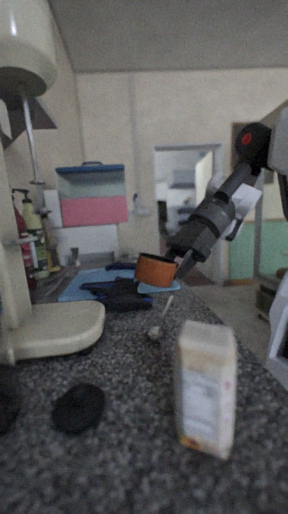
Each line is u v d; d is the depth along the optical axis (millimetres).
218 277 3132
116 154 2625
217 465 160
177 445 175
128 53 2207
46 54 272
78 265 920
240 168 442
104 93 2491
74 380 257
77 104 2490
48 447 181
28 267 641
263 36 2114
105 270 807
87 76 2445
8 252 321
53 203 1043
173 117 2597
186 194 6433
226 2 1746
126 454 171
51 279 718
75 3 1669
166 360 281
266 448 169
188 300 474
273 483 147
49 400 230
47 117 698
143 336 342
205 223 445
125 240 2833
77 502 144
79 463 167
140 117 2569
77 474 160
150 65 2403
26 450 180
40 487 154
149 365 273
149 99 2540
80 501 144
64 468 165
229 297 2647
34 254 735
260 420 191
